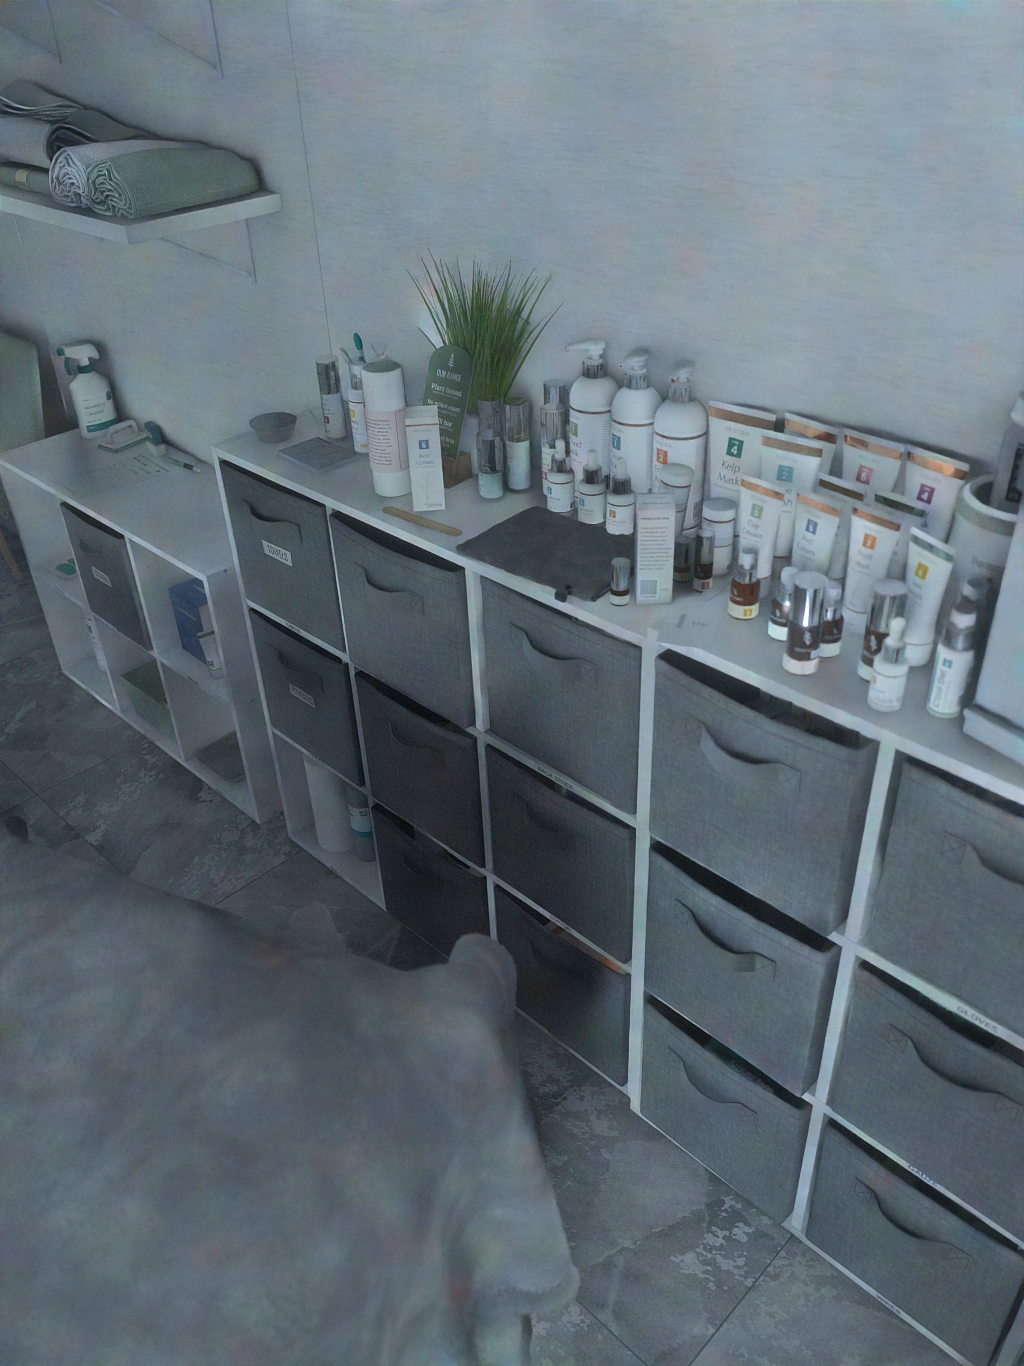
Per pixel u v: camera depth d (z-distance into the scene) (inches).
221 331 88.85
